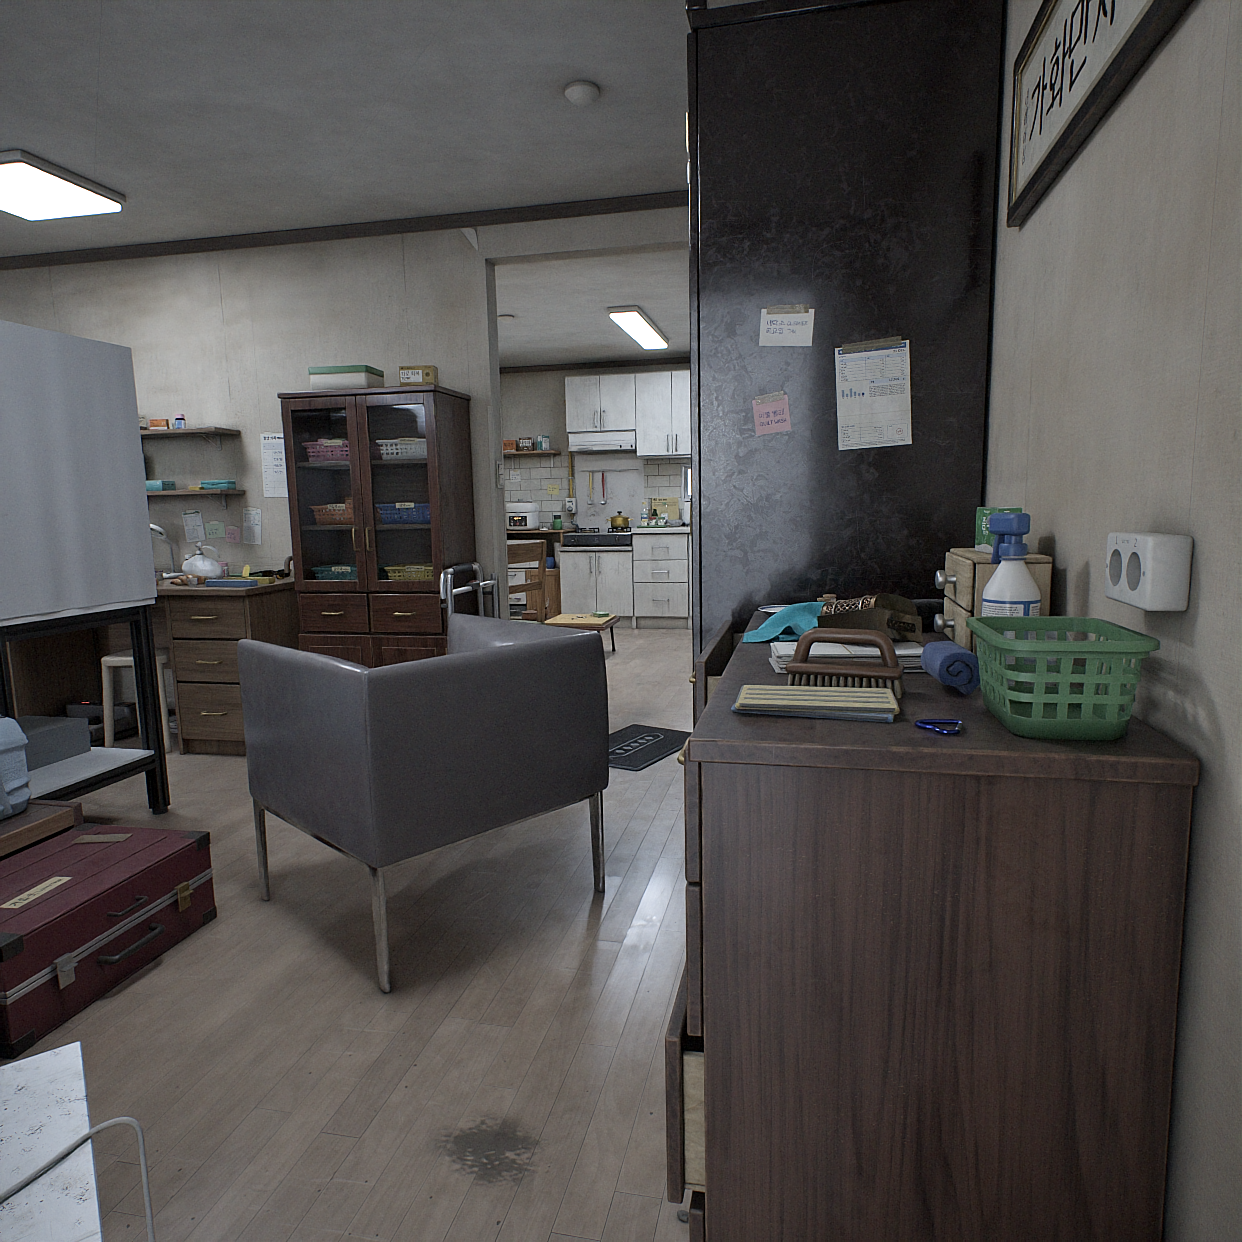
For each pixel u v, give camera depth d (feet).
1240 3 2.402
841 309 5.798
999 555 3.888
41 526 8.261
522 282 15.633
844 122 5.631
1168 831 2.573
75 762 9.328
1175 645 2.754
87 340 8.745
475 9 7.057
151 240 12.860
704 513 6.197
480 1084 5.145
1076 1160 2.777
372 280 12.442
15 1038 5.510
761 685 3.395
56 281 13.581
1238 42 2.408
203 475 13.511
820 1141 2.962
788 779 2.803
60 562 8.490
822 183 5.712
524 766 6.747
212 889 7.284
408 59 7.817
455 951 6.681
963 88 5.454
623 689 15.951
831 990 2.875
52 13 7.034
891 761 2.683
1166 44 2.902
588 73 8.129
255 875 8.157
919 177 5.581
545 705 6.846
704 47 5.751
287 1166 4.545
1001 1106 2.805
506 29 7.359
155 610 13.894
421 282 12.286
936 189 5.569
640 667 18.055
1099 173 3.560
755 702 3.111
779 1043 2.943
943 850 2.726
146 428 13.442
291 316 12.798
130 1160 4.618
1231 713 2.386
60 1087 2.509
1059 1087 2.755
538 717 6.802
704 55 5.758
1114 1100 2.723
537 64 7.946
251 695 7.146
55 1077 2.554
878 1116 2.903
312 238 12.505
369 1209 4.255
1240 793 2.333
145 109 8.704
